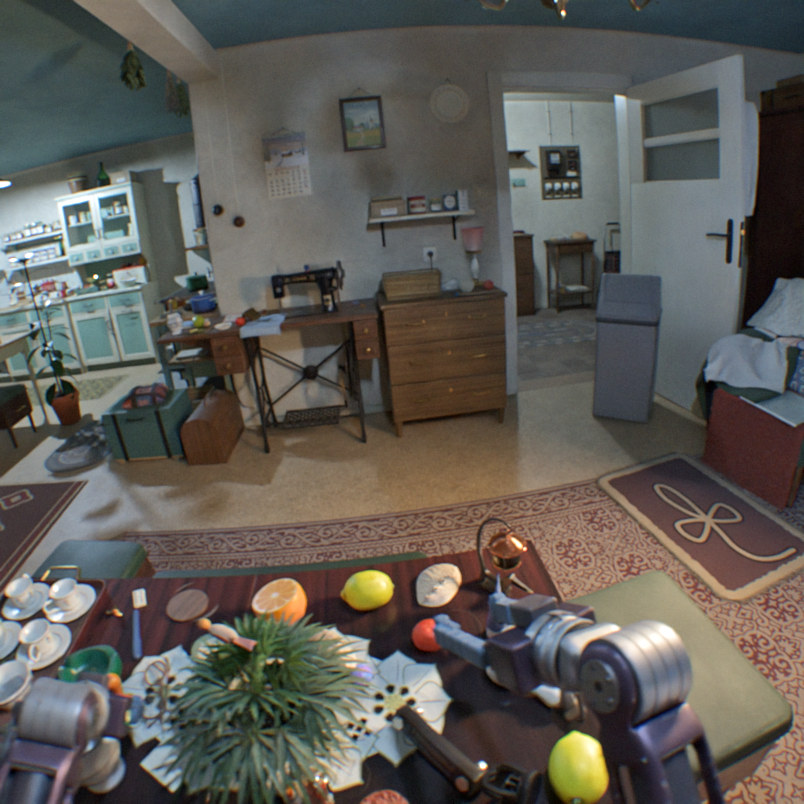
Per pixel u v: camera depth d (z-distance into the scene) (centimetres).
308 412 284.7
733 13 201.3
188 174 460.5
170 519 207.3
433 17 226.1
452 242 282.0
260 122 252.3
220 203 263.9
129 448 260.4
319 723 52.1
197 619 80.2
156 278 483.2
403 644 73.0
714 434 194.7
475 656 39.0
